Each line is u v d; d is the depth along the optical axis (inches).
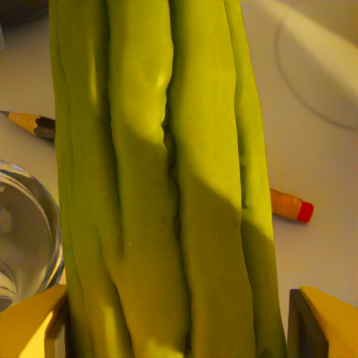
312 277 10.14
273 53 11.08
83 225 4.86
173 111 4.60
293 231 10.32
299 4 11.32
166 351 4.84
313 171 10.55
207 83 4.54
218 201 4.68
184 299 4.80
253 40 11.15
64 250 5.17
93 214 4.79
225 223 4.71
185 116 4.57
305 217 10.12
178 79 4.54
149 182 4.62
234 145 4.69
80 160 4.75
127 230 4.71
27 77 11.07
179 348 4.86
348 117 10.77
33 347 4.52
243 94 4.79
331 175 10.53
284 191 10.48
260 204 4.91
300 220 10.20
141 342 4.88
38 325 4.77
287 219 10.37
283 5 11.32
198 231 4.68
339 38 11.14
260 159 4.88
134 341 4.92
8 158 10.73
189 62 4.50
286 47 11.11
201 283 4.74
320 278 10.13
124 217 4.70
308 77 10.96
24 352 4.25
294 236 10.30
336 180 10.50
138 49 4.45
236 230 4.76
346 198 10.43
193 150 4.61
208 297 4.74
